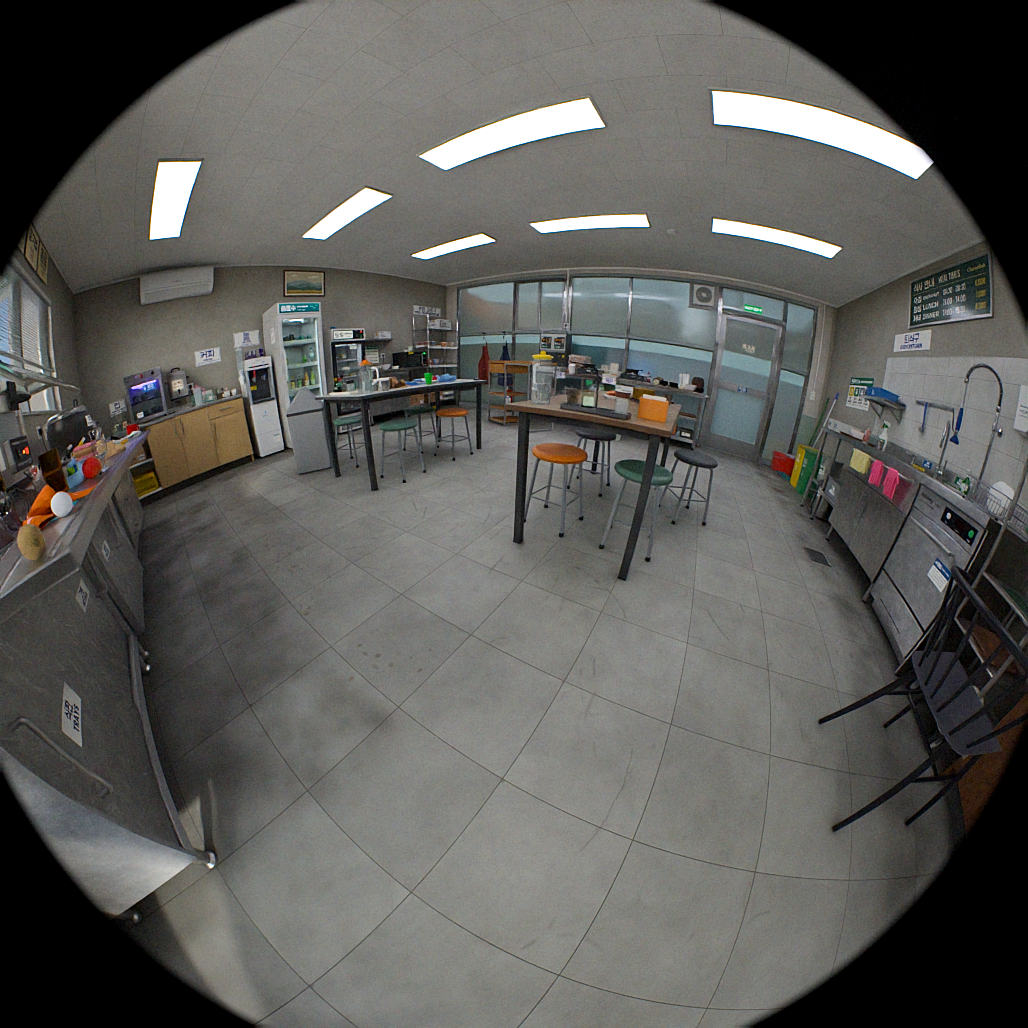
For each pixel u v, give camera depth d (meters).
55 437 0.537
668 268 3.329
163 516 1.898
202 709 0.675
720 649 1.046
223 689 0.773
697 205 1.551
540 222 2.511
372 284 4.138
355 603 1.272
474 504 2.174
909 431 1.135
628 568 1.429
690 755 0.691
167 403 2.263
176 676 0.743
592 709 0.878
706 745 0.708
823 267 1.530
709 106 0.461
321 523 1.884
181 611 1.040
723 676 0.930
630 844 0.491
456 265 4.194
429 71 0.475
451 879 0.428
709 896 0.307
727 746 0.687
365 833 0.503
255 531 1.758
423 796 0.622
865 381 1.782
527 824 0.567
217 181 0.777
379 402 4.640
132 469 2.055
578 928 0.310
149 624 0.907
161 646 0.832
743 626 1.141
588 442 3.886
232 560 1.456
